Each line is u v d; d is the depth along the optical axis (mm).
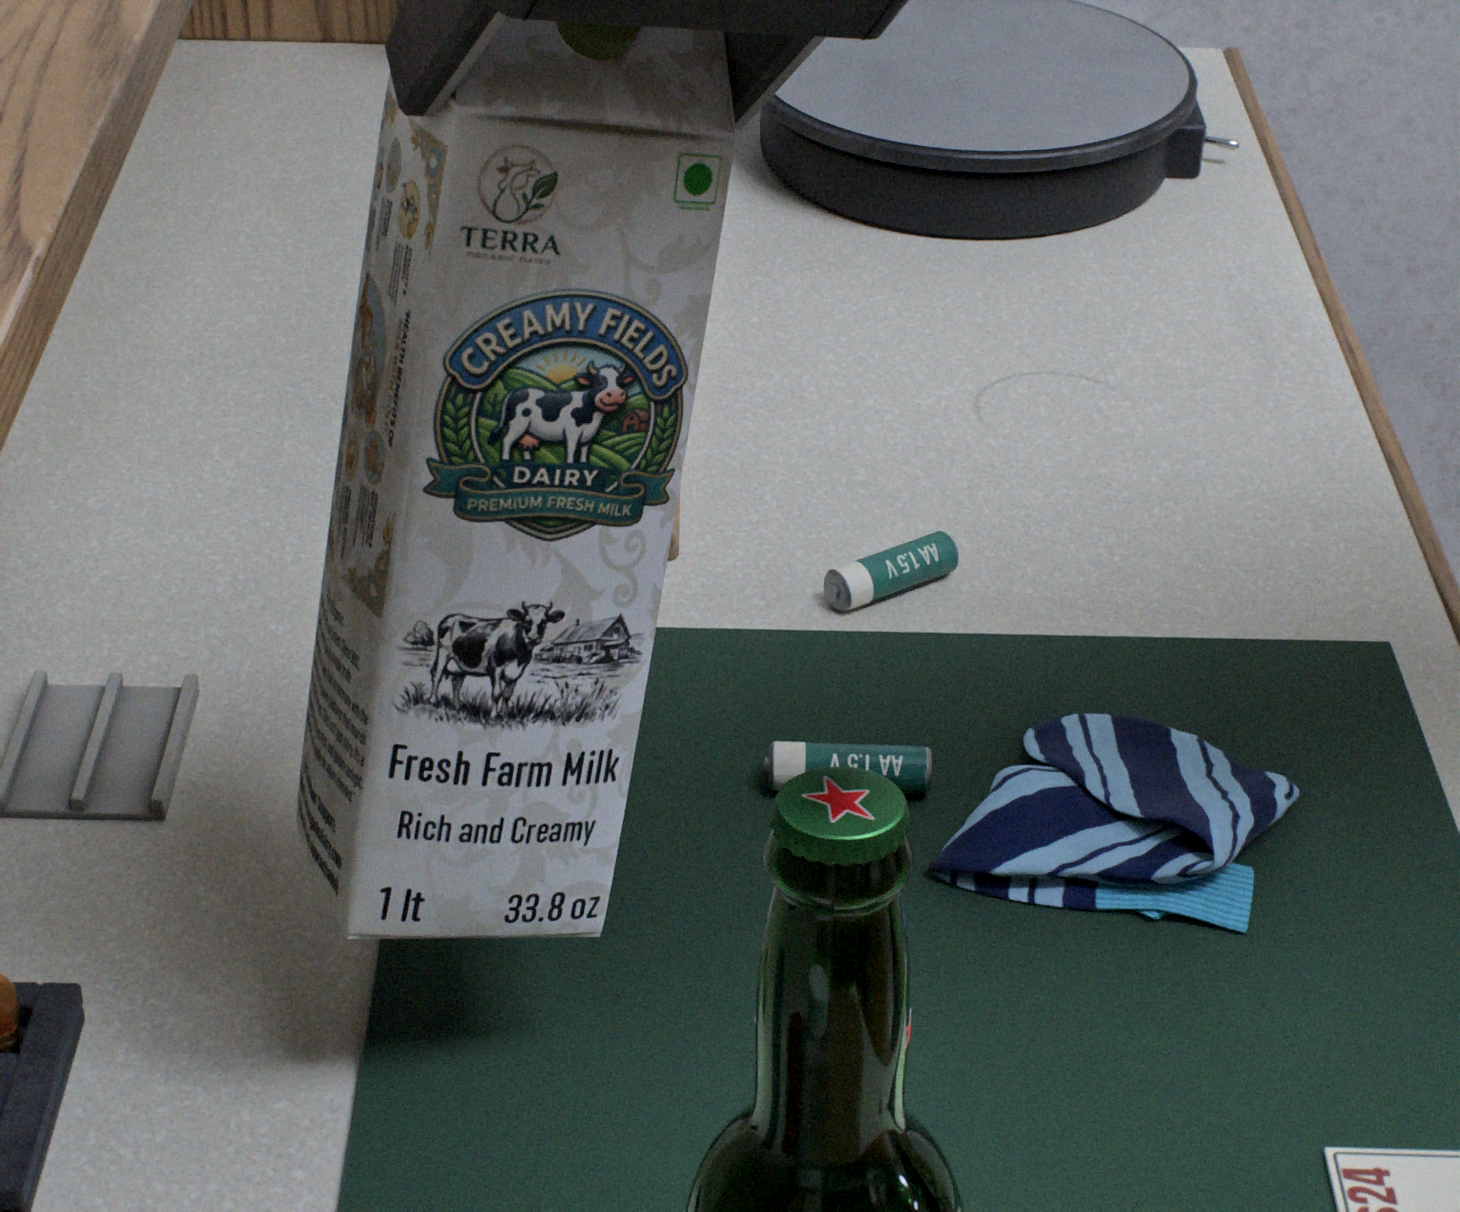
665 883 837
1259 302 1175
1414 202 1512
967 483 1045
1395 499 1042
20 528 1003
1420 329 1552
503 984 798
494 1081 764
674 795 874
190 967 805
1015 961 811
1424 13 1457
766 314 1156
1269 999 799
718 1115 755
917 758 868
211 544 997
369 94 1339
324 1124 753
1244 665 942
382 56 1379
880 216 1221
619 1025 784
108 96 614
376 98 1335
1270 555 1007
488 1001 791
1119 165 1221
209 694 920
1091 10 1329
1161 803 855
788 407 1090
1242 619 971
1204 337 1147
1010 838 838
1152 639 954
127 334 1129
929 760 869
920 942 817
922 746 874
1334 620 972
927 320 1155
